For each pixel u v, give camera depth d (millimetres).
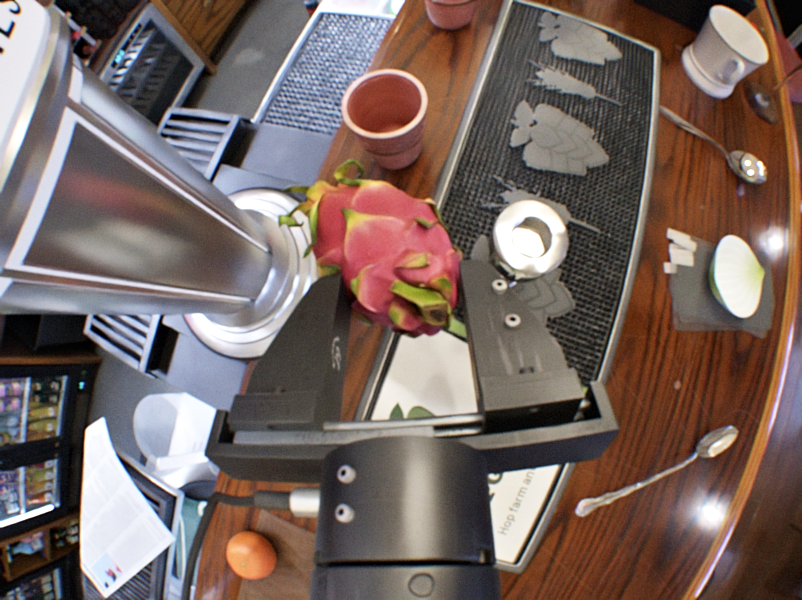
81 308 146
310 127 566
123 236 139
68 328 1305
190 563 117
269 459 124
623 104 338
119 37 1007
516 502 309
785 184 314
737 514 284
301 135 410
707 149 332
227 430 138
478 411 146
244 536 318
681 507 297
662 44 350
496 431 131
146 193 147
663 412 313
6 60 57
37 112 72
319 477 135
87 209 114
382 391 333
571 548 308
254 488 348
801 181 1229
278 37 1599
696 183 330
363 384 348
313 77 580
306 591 329
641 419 315
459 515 94
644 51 343
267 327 342
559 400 117
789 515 1064
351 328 354
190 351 398
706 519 290
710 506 292
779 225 312
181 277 198
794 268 304
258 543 315
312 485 342
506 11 361
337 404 158
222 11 1432
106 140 120
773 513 1086
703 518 291
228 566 341
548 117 343
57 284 117
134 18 1035
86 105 101
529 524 305
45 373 1175
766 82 328
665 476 304
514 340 146
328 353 154
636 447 312
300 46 590
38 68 70
